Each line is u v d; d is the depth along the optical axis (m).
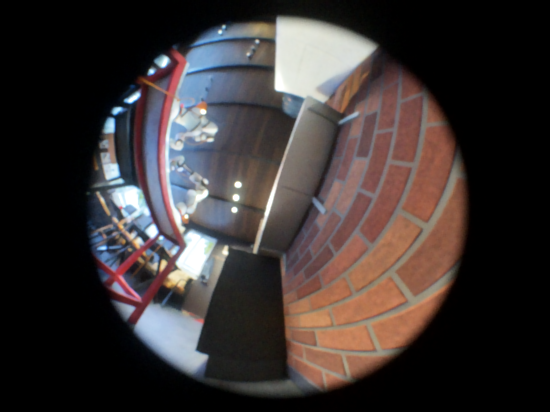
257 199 2.466
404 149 0.073
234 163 2.028
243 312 0.312
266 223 0.615
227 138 1.724
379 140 0.138
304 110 0.323
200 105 0.663
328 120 0.341
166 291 0.636
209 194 2.328
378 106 0.098
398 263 0.070
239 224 2.796
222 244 2.580
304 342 0.126
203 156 1.838
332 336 0.086
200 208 2.508
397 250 0.082
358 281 0.139
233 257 0.659
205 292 1.154
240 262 0.644
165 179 0.252
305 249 0.469
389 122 0.087
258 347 0.143
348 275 0.178
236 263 0.622
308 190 0.528
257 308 0.362
